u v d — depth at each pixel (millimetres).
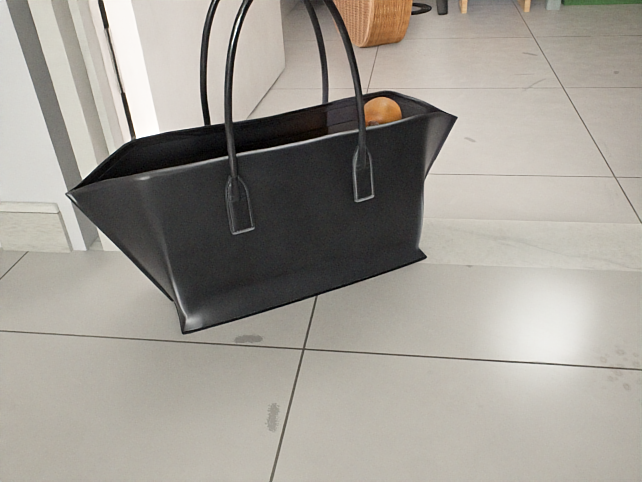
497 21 1919
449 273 788
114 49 822
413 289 764
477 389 617
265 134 764
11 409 628
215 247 686
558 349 659
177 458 565
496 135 1159
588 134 1140
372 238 773
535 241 841
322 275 762
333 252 757
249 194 673
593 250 816
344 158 705
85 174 812
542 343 669
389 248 792
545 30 1796
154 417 608
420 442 565
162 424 600
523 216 900
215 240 682
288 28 1986
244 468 551
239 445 573
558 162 1046
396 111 765
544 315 708
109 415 614
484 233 866
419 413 594
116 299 779
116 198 642
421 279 781
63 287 808
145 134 890
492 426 576
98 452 575
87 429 600
